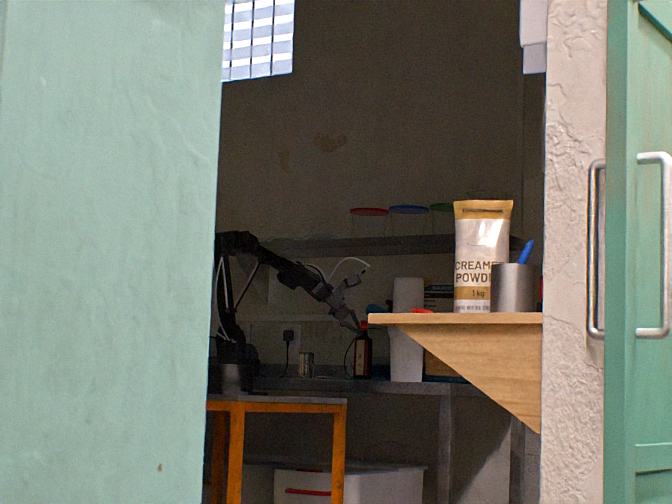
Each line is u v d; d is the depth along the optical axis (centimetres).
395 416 402.7
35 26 79.5
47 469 79.1
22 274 77.8
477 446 385.7
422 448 395.9
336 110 430.4
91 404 82.9
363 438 408.1
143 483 87.2
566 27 190.8
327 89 433.5
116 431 85.0
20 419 77.2
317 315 422.4
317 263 426.7
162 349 89.6
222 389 320.5
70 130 82.0
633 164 174.8
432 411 395.6
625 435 167.7
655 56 190.2
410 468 373.1
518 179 388.1
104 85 85.1
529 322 192.5
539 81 203.4
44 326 79.3
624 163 172.3
